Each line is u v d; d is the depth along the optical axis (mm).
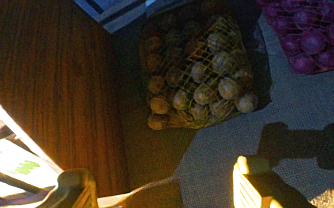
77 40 232
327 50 162
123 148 248
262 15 230
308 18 167
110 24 332
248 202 95
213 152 209
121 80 287
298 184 171
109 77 272
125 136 258
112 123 244
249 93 192
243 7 243
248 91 194
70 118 185
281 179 98
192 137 223
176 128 233
